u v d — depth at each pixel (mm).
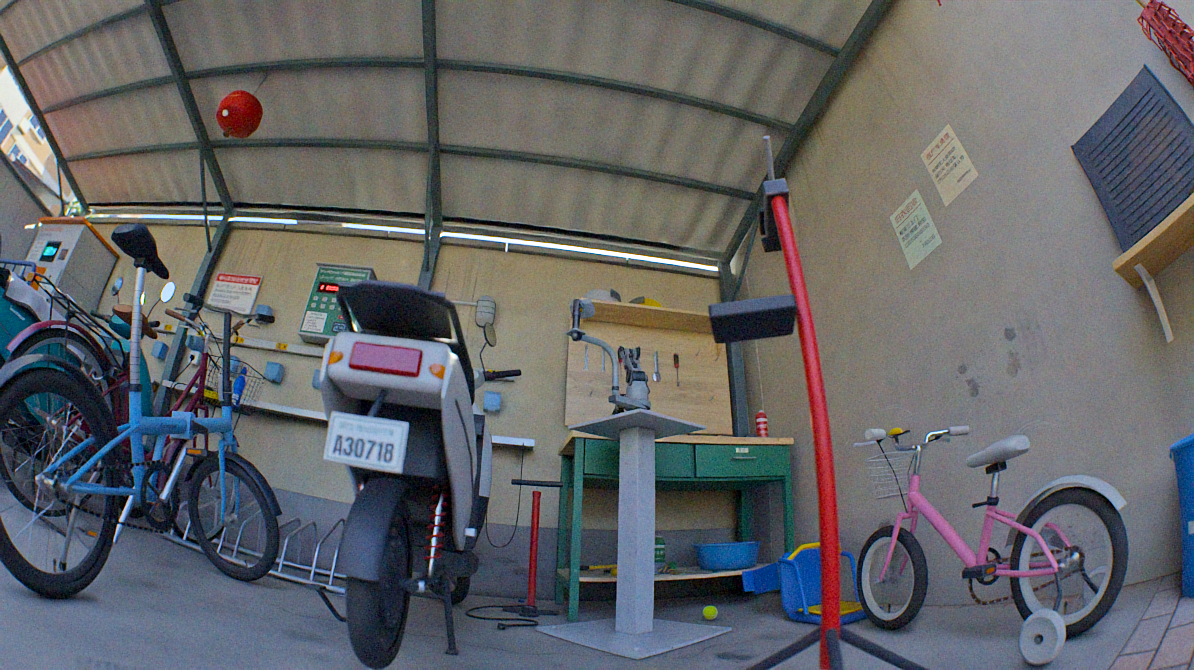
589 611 1934
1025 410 979
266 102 2222
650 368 2914
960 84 1244
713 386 2936
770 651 1071
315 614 1141
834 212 2181
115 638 380
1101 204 691
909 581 1314
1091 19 542
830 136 2206
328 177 2786
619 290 3174
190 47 1759
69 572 414
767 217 1075
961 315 1317
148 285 2490
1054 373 880
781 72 2140
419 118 2464
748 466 2102
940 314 1428
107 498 623
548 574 2305
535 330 2935
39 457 1530
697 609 1929
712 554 2024
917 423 1485
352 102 2322
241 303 2600
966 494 1163
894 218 1715
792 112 2372
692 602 2154
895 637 923
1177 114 311
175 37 1643
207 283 2596
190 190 2686
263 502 1294
